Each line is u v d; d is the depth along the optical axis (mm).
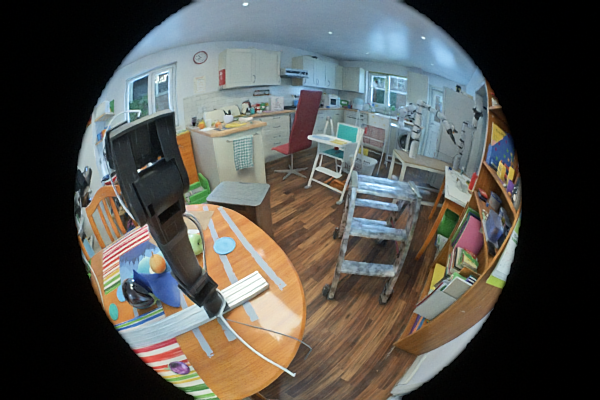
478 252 671
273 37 2100
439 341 444
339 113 4033
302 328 366
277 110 2851
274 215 1941
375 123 2658
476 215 731
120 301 273
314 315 1029
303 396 488
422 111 3105
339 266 1018
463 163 1894
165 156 157
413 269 1273
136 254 483
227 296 412
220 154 1610
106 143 168
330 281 1267
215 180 1840
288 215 1944
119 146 98
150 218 146
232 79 2172
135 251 494
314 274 1327
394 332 827
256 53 2162
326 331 919
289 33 1931
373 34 1517
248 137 1701
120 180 113
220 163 1651
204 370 214
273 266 536
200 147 1890
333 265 1397
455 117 1699
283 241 1627
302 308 416
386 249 1508
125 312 249
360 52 2705
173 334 270
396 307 1001
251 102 2927
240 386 199
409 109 2576
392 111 3661
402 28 970
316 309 1069
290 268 531
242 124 1704
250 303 421
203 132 1633
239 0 666
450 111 1726
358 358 713
